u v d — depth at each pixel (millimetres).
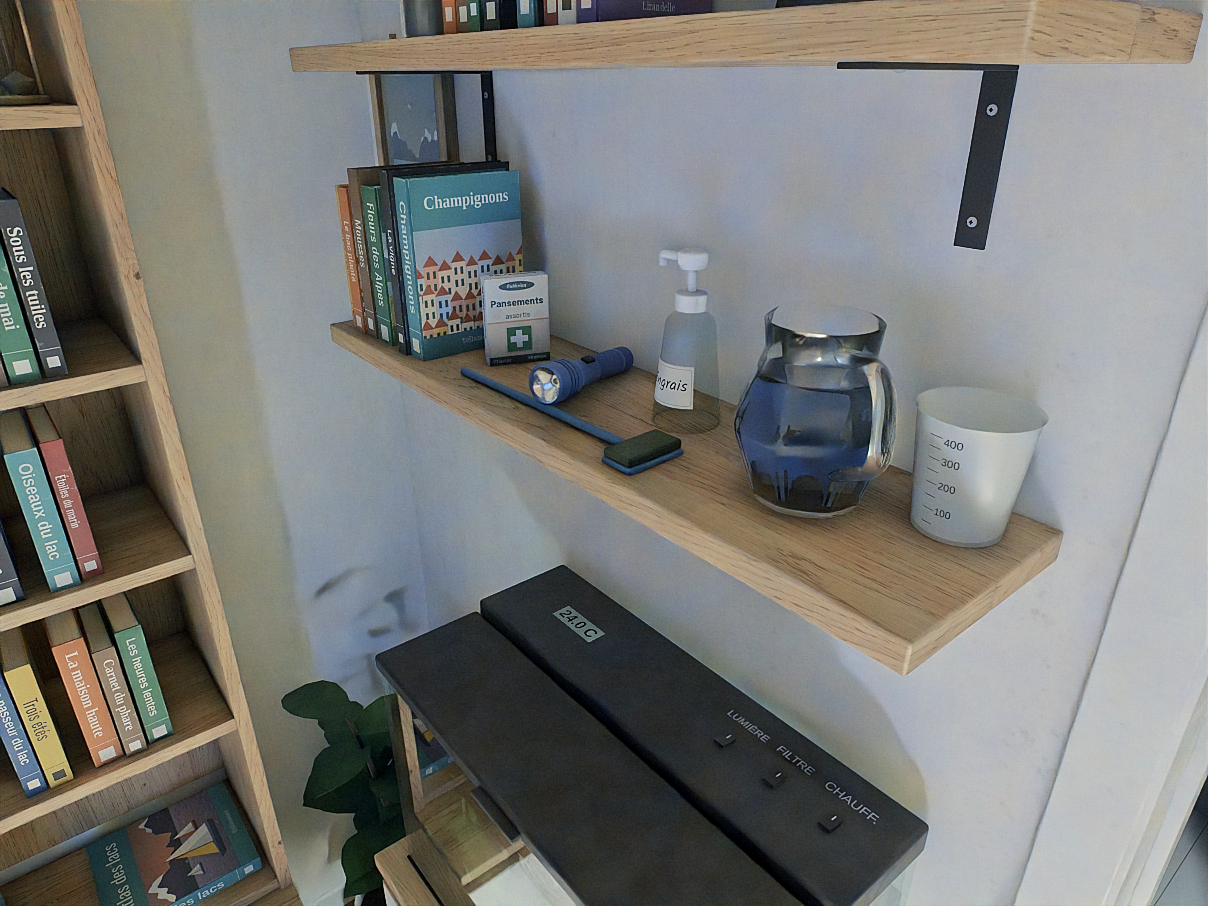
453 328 1019
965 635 728
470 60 708
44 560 1019
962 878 807
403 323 1012
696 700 943
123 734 1160
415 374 978
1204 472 533
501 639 1070
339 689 1418
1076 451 608
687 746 878
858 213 697
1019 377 626
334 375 1484
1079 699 659
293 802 1744
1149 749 611
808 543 614
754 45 475
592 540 1181
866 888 725
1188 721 585
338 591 1642
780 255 775
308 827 1793
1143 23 428
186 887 1359
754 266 804
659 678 978
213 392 1357
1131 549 583
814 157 716
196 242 1265
